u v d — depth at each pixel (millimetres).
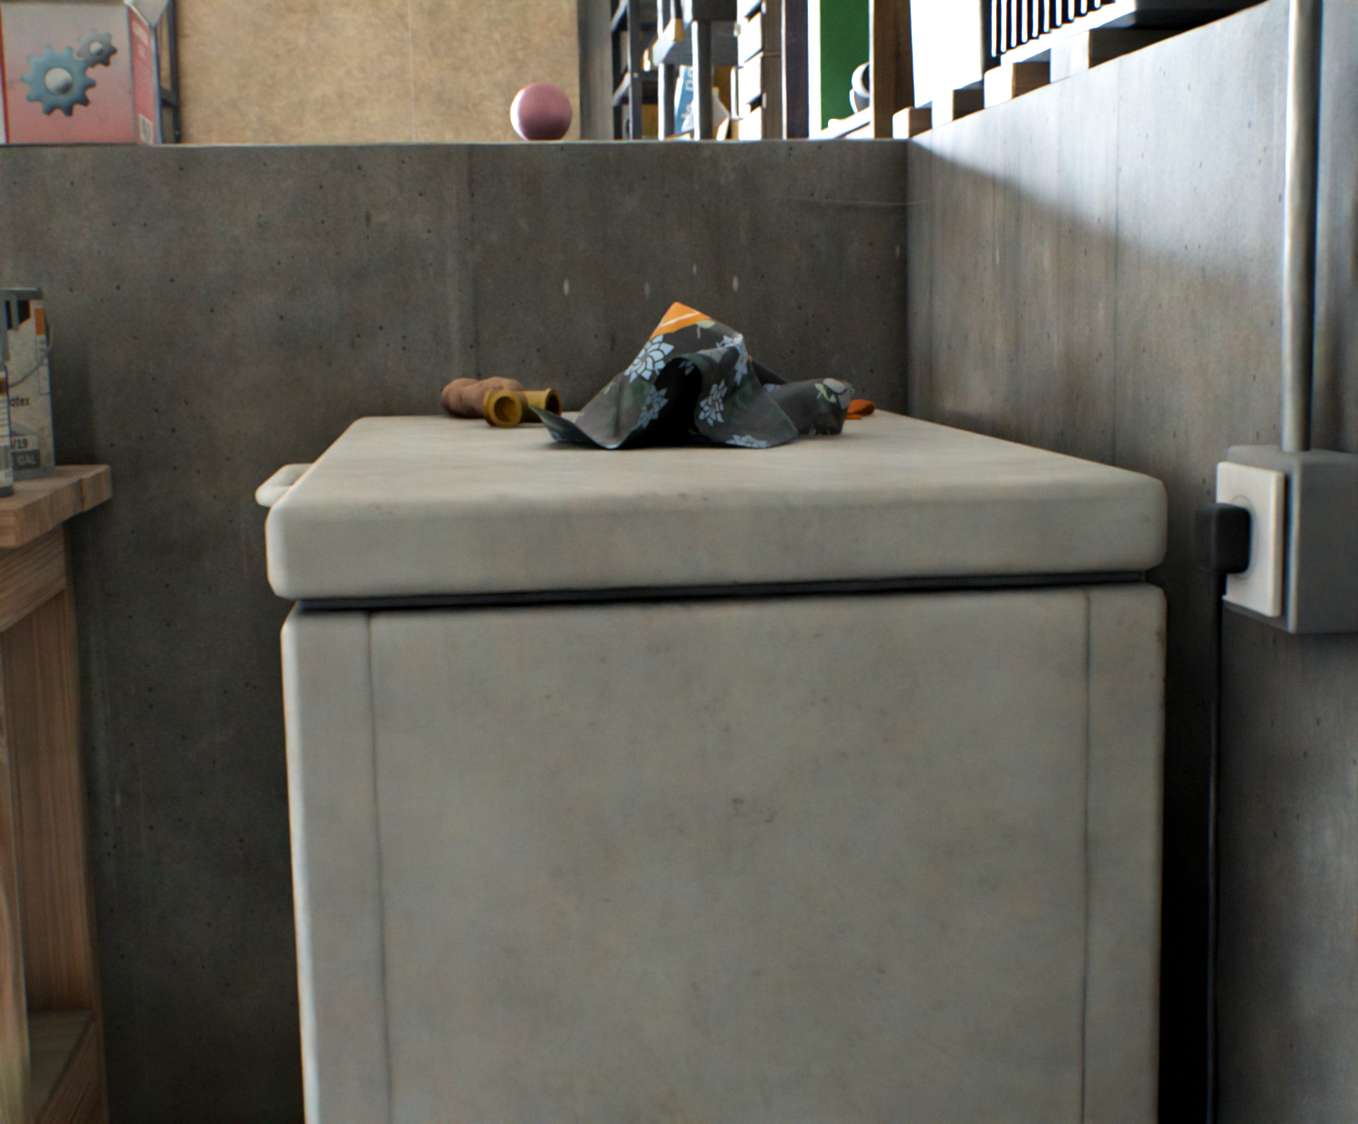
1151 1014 1270
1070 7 1697
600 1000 1224
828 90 2985
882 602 1211
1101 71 1531
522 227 2164
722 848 1219
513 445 1601
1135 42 1618
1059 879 1248
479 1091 1223
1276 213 1209
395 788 1189
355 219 2142
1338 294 1127
